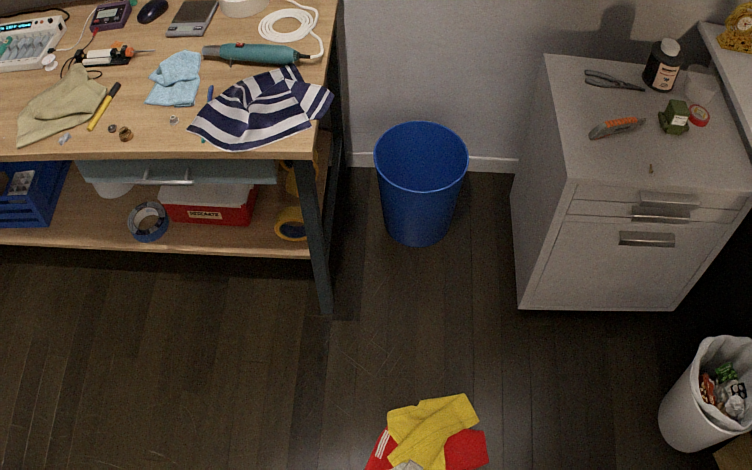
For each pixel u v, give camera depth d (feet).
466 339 5.790
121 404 5.474
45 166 6.200
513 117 6.153
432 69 5.702
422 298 6.044
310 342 5.819
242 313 6.001
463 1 4.997
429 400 5.455
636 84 4.514
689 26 4.851
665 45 4.184
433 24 5.243
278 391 5.553
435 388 5.534
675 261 4.779
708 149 4.136
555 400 5.412
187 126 3.983
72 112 4.029
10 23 4.616
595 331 5.775
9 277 6.278
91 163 4.109
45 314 6.014
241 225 5.650
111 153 3.906
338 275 6.210
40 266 6.352
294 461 5.186
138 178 4.238
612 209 4.252
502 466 5.099
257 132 3.882
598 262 4.866
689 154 4.107
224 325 5.932
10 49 4.539
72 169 6.172
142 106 4.119
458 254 6.306
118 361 5.722
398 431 5.239
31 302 6.096
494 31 5.245
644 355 5.602
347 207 6.662
